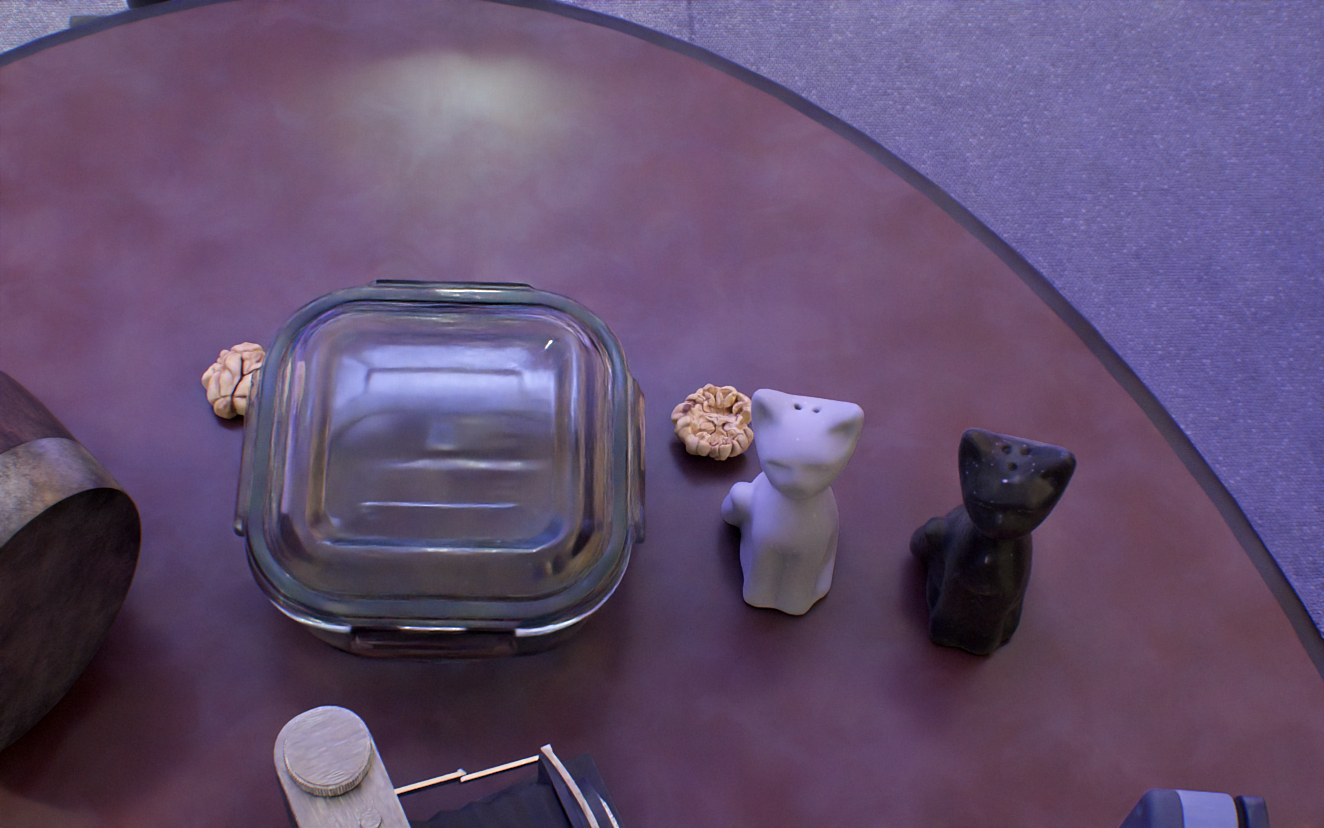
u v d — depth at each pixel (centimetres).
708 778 73.2
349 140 86.3
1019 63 159.4
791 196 86.2
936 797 73.3
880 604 77.0
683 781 73.1
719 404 79.5
